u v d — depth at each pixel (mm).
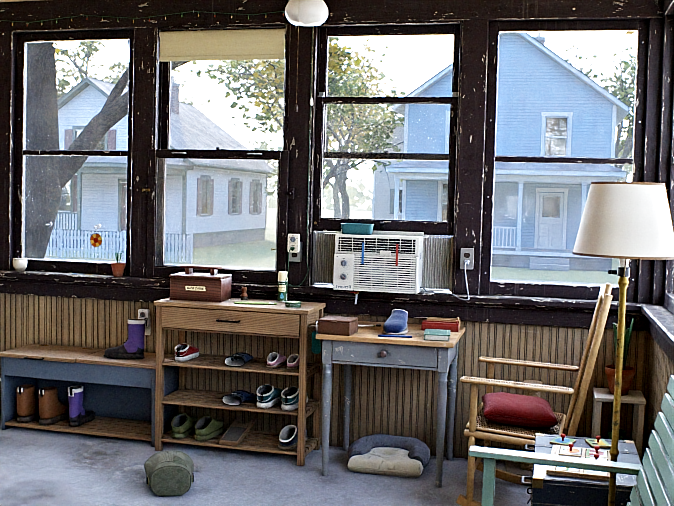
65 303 5396
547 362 4715
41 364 5048
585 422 4685
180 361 4835
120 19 5210
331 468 4608
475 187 4761
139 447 4885
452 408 4784
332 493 4213
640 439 4349
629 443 3535
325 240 5038
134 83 5212
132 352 5028
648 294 4572
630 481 3040
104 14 5233
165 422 5031
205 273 4993
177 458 4136
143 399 5272
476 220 4769
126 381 4922
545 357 4717
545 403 4093
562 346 4692
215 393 5033
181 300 4841
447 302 4786
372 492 4242
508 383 3845
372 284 4787
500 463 4768
